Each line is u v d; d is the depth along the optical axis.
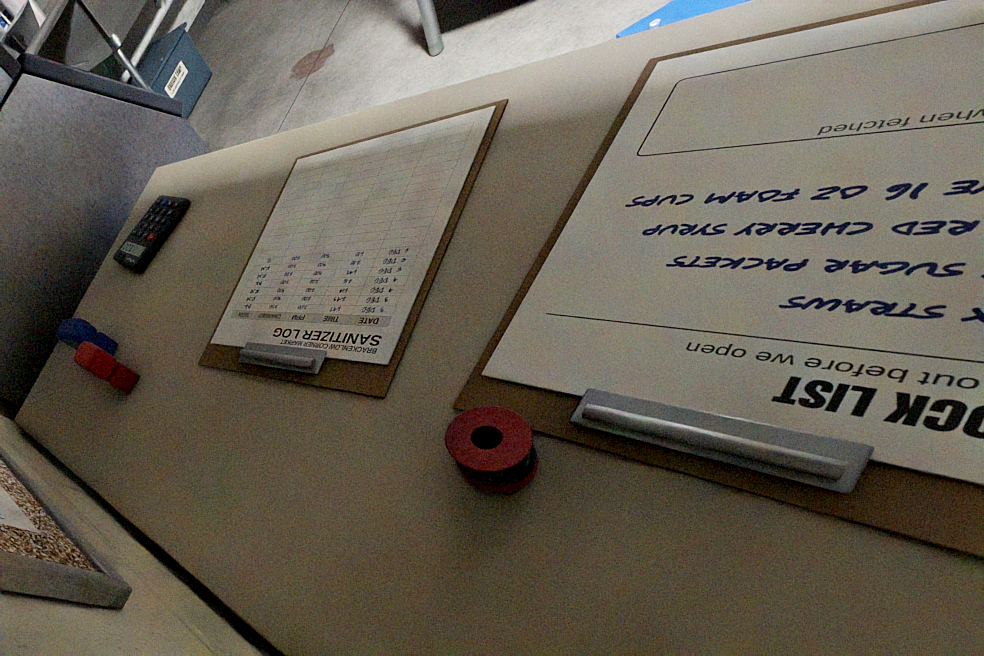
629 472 0.253
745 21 0.306
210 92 2.592
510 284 0.338
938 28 0.240
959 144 0.219
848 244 0.230
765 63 0.285
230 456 0.451
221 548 0.414
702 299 0.259
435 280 0.381
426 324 0.370
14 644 0.197
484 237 0.367
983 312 0.196
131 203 0.959
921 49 0.241
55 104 0.814
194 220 0.691
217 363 0.517
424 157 0.436
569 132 0.356
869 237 0.226
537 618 0.254
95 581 0.270
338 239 0.467
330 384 0.404
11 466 0.448
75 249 0.911
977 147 0.215
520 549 0.271
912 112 0.234
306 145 0.579
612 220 0.306
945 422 0.191
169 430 0.529
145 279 0.717
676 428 0.236
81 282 0.939
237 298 0.537
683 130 0.300
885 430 0.200
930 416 0.194
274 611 0.356
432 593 0.292
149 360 0.617
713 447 0.226
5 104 0.766
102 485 0.572
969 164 0.215
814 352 0.223
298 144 0.591
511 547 0.274
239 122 2.215
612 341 0.279
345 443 0.375
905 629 0.181
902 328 0.208
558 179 0.347
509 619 0.262
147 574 0.401
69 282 0.923
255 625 0.362
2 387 0.897
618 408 0.261
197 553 0.430
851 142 0.244
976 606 0.173
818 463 0.201
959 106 0.224
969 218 0.208
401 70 1.584
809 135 0.257
